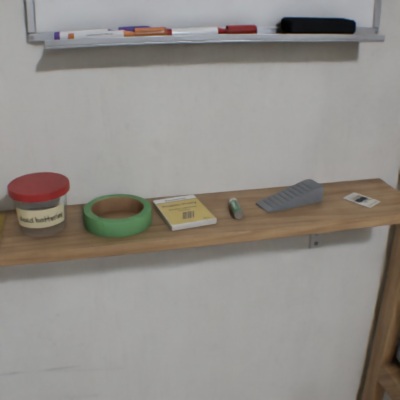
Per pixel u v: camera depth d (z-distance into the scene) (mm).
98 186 851
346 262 1027
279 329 1054
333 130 909
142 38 707
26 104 775
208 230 771
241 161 891
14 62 747
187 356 1027
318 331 1081
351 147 930
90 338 959
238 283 986
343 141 922
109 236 748
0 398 968
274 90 856
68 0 723
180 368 1035
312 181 875
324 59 855
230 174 896
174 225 766
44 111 785
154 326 981
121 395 1029
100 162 836
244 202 862
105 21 746
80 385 996
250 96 851
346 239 1005
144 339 987
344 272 1036
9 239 738
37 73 761
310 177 934
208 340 1023
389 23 856
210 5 771
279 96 862
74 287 911
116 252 734
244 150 885
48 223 737
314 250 997
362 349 1135
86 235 753
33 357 948
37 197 710
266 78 845
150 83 806
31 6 711
